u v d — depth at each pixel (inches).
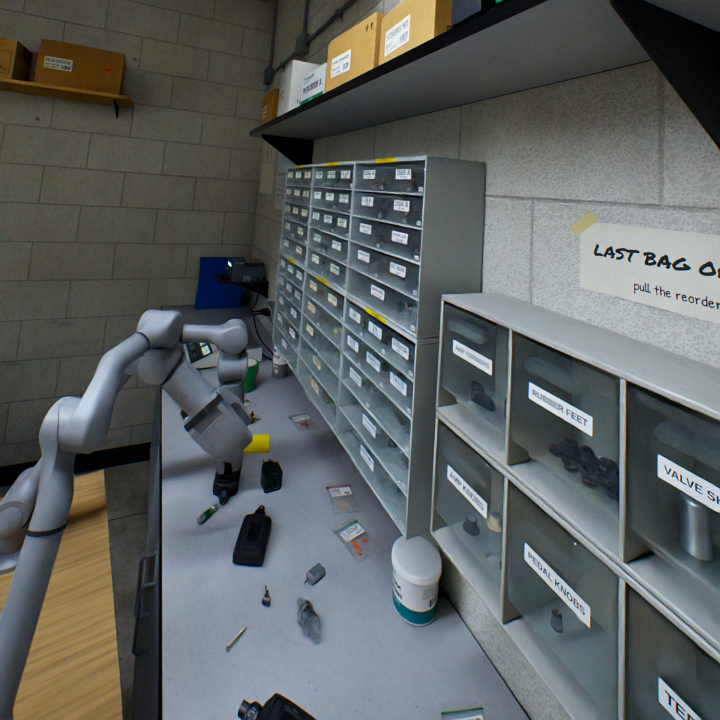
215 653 26.01
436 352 29.20
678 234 19.88
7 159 85.38
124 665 53.58
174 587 29.99
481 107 33.55
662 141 21.06
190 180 99.96
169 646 26.20
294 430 50.39
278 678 24.94
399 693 24.65
